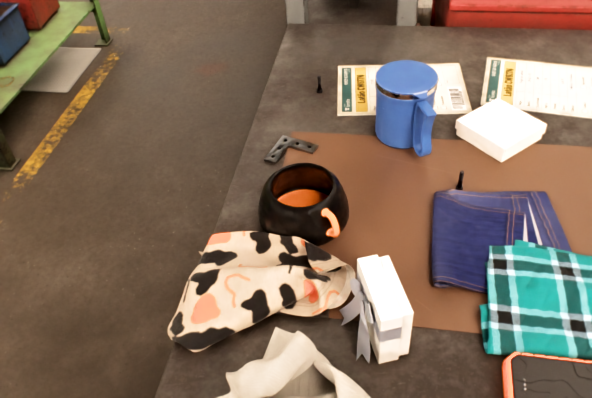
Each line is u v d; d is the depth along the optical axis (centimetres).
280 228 71.9
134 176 223.2
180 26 309.1
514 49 105.4
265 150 89.1
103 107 258.5
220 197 211.7
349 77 101.9
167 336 170.4
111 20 319.3
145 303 179.5
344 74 102.7
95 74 279.3
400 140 85.6
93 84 272.9
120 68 281.8
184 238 198.1
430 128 80.4
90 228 204.5
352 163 85.5
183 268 188.6
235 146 232.6
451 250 70.5
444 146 86.9
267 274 66.6
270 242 73.8
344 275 70.2
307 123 93.3
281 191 79.4
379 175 83.2
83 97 265.4
